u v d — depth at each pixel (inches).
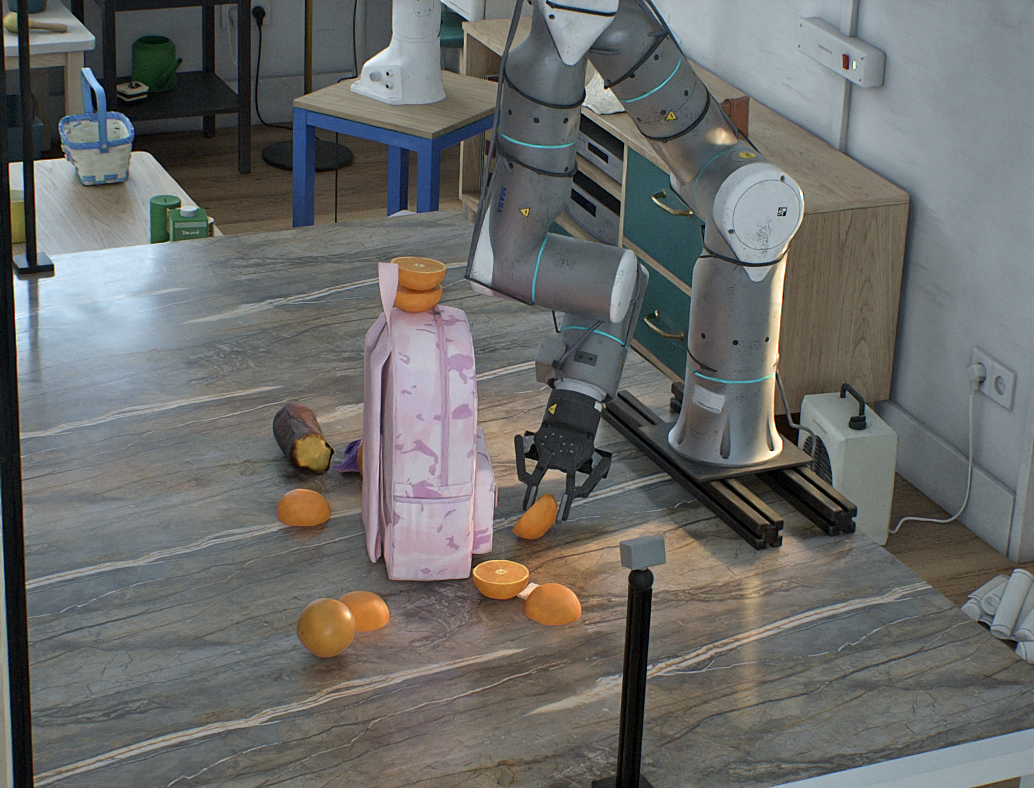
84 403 151.24
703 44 249.68
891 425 224.46
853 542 138.67
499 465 145.74
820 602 132.27
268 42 303.78
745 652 127.18
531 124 132.81
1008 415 208.67
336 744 117.83
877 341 221.25
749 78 241.96
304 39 290.16
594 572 134.30
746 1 240.64
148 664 123.78
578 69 132.18
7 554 95.55
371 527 132.86
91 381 154.19
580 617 129.79
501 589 130.04
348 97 238.11
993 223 207.24
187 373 155.86
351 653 125.53
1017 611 197.52
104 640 125.73
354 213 279.65
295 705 120.84
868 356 221.49
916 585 134.41
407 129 230.79
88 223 224.20
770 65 237.92
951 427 216.85
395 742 118.19
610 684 123.79
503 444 148.34
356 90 239.47
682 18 253.09
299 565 133.70
